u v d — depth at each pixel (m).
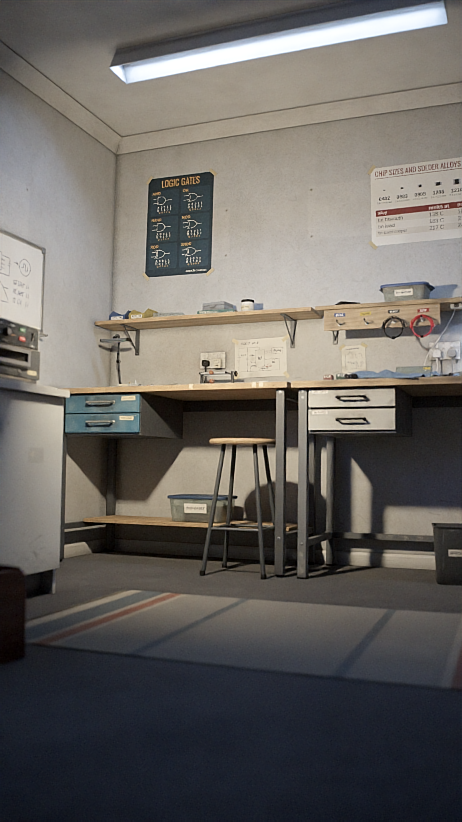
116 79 3.797
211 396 3.913
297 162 4.132
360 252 3.966
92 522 4.126
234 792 1.135
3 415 2.601
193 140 4.370
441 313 3.789
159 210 4.429
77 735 1.368
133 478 4.367
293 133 4.152
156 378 4.357
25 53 3.546
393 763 1.253
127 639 2.130
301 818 1.050
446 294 3.786
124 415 3.741
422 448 3.777
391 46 3.452
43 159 3.870
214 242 4.283
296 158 4.135
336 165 4.048
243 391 3.629
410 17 3.094
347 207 4.009
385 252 3.916
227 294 4.230
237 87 3.870
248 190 4.228
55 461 2.884
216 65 3.436
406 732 1.404
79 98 4.001
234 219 4.247
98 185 4.370
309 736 1.382
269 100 4.007
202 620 2.411
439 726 1.437
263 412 4.102
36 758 1.253
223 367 4.190
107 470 4.342
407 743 1.346
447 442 3.734
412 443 3.797
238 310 4.199
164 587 3.079
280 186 4.159
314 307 4.038
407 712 1.522
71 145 4.111
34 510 2.755
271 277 4.140
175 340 4.330
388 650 2.033
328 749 1.317
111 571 3.516
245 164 4.246
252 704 1.569
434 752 1.302
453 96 3.824
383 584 3.222
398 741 1.357
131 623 2.348
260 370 4.122
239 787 1.154
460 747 1.325
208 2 3.138
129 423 3.727
